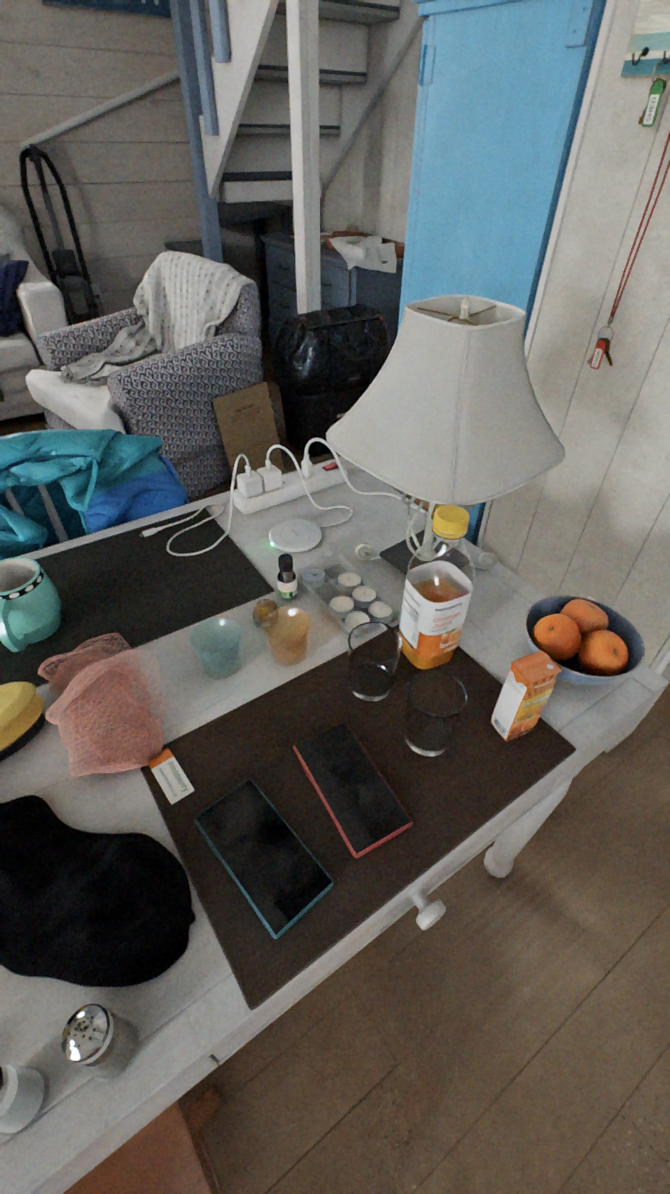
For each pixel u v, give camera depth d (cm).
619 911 119.4
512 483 66.0
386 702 69.3
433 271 136.7
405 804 59.0
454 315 64.7
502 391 64.3
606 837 131.7
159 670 72.8
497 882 123.4
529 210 110.0
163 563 89.8
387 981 108.7
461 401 62.0
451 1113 94.5
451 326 59.3
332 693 70.2
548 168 103.8
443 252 131.9
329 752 62.4
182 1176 57.8
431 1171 89.2
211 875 53.1
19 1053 42.9
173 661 74.0
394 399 67.0
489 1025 103.8
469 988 108.2
